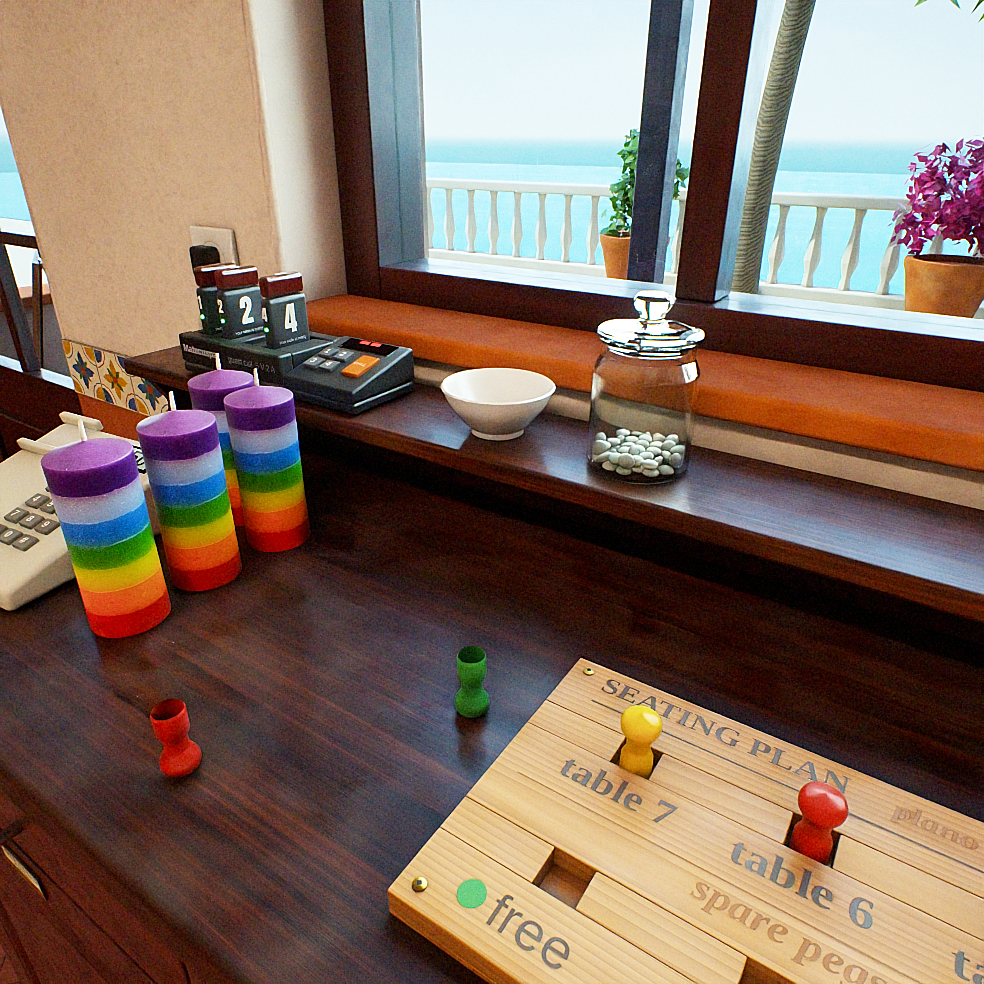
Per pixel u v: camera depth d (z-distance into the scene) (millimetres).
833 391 607
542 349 723
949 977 312
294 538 667
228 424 621
